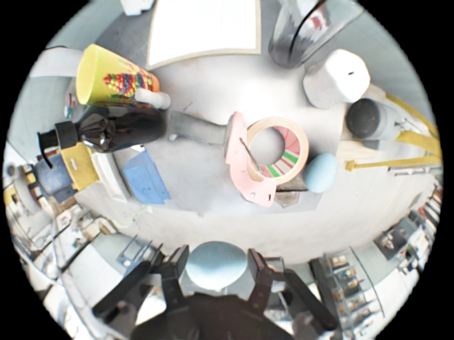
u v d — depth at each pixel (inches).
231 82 5.17
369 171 22.97
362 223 36.11
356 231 40.17
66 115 6.08
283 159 6.36
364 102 5.50
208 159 7.92
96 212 107.72
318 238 46.07
